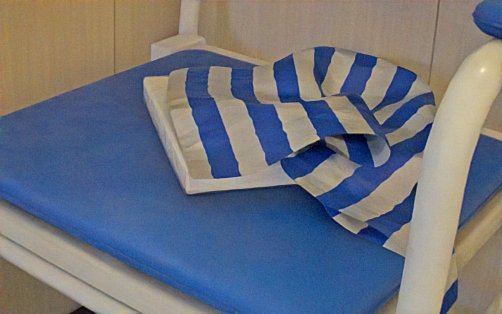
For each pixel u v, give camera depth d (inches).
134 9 43.19
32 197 25.16
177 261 22.28
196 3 40.80
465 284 41.11
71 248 24.68
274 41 43.55
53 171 26.29
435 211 16.24
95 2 40.70
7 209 26.35
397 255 23.03
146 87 30.98
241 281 21.49
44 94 39.73
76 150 27.65
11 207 26.39
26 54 38.01
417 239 16.70
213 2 45.16
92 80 42.21
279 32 43.18
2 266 40.59
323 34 41.61
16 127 29.13
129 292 23.41
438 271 16.83
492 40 17.09
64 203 24.69
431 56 38.41
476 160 28.74
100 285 24.16
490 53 16.52
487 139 30.47
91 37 41.22
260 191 25.71
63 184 25.58
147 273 22.74
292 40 42.85
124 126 29.55
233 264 22.12
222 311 21.40
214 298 21.42
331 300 20.87
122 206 24.55
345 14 40.47
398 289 22.52
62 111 30.61
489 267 39.96
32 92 39.04
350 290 21.34
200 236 23.27
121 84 33.39
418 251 16.78
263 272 21.83
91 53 41.57
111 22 42.07
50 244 25.07
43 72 39.25
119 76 34.27
